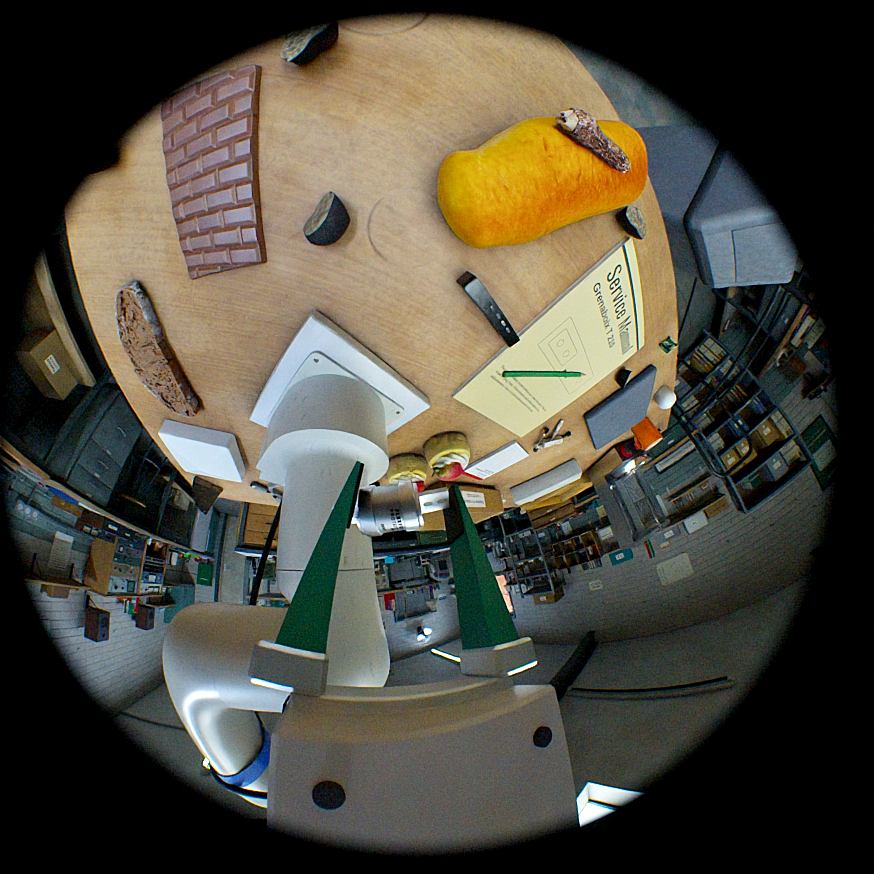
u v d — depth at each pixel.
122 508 0.801
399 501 0.100
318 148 0.052
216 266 0.089
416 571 4.085
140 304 0.069
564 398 0.305
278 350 0.173
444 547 2.127
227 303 0.120
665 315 0.171
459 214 0.084
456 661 2.259
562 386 0.279
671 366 0.273
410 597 3.646
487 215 0.078
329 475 0.150
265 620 0.085
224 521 2.647
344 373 0.190
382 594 1.967
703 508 0.893
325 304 0.151
